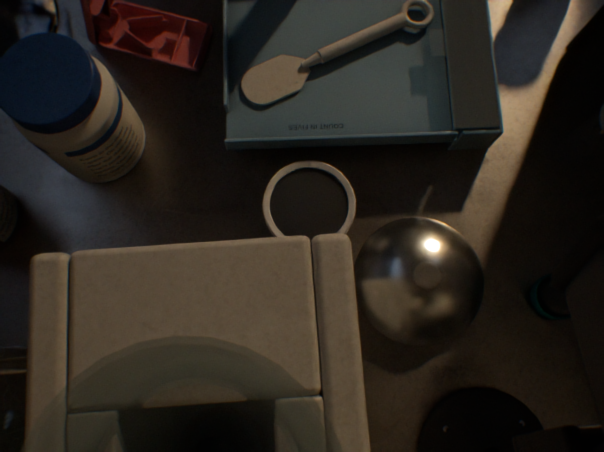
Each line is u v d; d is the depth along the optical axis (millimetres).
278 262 254
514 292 425
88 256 255
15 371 412
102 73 372
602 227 170
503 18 473
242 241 257
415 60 444
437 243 408
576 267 188
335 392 242
